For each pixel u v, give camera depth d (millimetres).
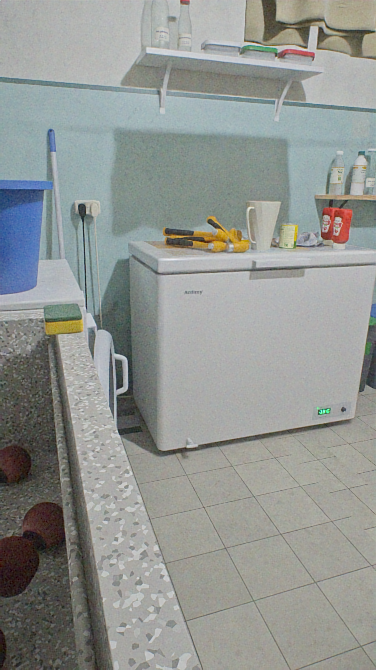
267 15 1358
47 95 1894
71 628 587
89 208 2046
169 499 1629
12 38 1795
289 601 1232
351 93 2327
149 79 2001
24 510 800
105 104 1975
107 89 1959
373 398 2451
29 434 943
